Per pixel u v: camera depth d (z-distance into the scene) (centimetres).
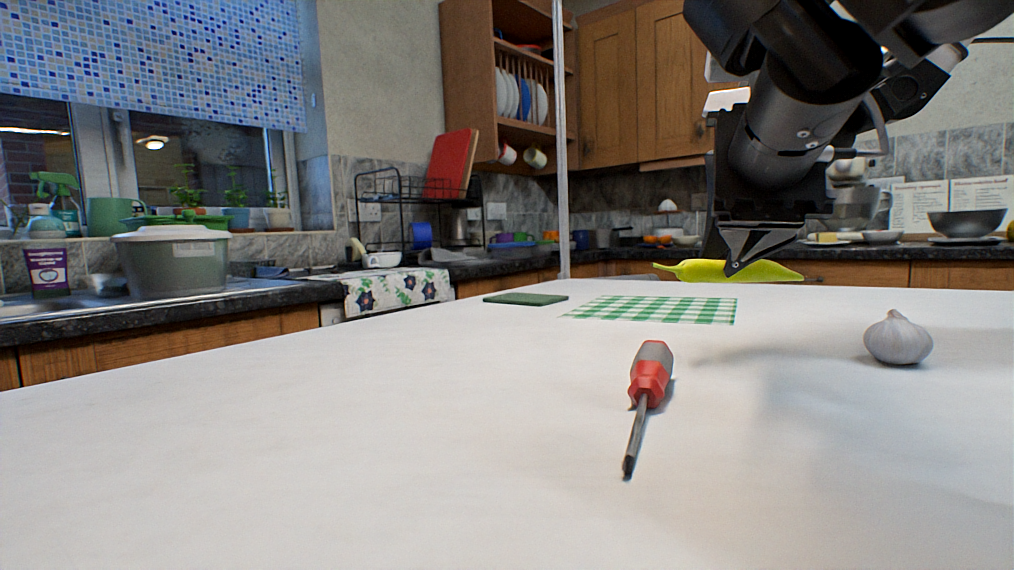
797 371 44.8
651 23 221.2
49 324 75.5
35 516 25.9
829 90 25.7
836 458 28.3
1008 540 20.7
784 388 40.5
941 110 184.1
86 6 126.8
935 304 74.4
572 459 29.7
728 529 22.2
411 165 205.1
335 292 113.1
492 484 27.1
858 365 45.8
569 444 31.7
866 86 25.3
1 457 33.7
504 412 37.9
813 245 167.8
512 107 216.4
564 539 22.1
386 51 193.3
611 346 57.3
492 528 23.1
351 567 20.8
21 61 117.9
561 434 33.3
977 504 23.3
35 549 23.1
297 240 168.0
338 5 176.6
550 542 21.9
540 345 59.3
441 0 214.6
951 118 182.6
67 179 134.4
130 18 133.9
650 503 24.6
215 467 30.7
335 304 116.5
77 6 125.4
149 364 58.5
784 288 98.8
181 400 44.3
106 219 131.1
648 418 35.4
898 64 28.8
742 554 20.5
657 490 25.8
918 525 21.9
